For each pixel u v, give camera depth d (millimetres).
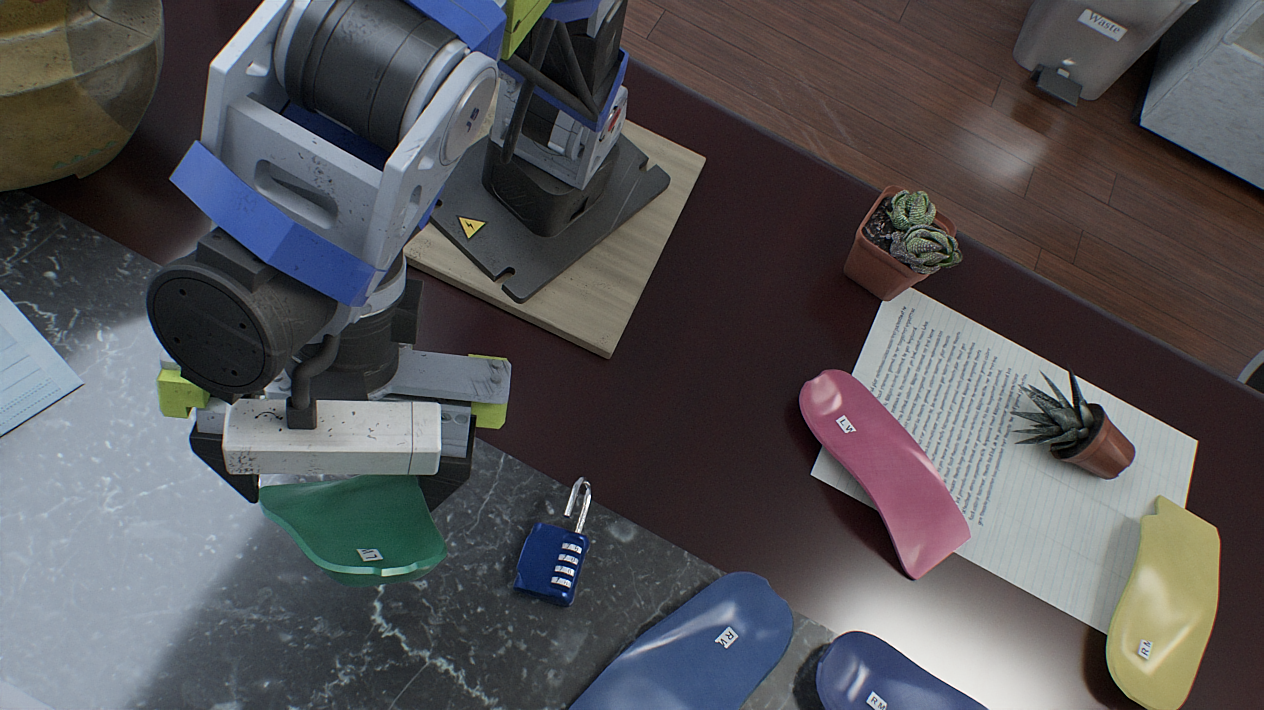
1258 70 1974
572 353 816
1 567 656
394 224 400
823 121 2047
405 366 522
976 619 792
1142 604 807
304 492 572
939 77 2174
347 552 511
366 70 391
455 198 828
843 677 739
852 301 898
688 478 791
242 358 400
